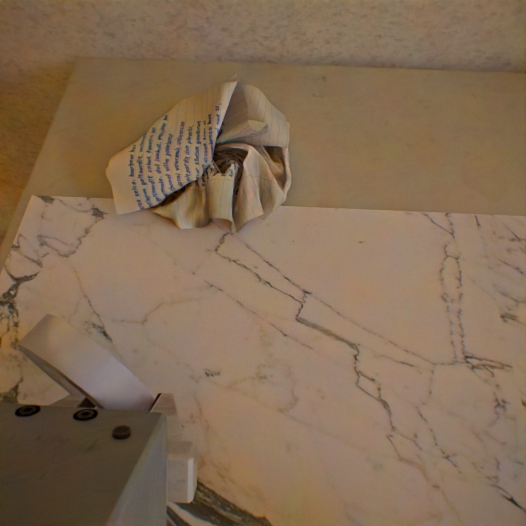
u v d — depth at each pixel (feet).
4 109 1.755
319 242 1.113
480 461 0.857
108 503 0.415
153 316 1.006
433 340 0.982
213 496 0.822
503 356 0.965
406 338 0.984
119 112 1.354
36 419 0.545
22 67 1.606
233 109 1.143
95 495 0.424
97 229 1.127
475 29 1.426
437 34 1.444
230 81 1.103
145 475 0.486
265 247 1.104
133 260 1.081
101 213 1.153
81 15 1.447
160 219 1.145
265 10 1.409
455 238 1.123
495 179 1.229
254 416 0.896
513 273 1.072
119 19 1.452
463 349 0.972
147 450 0.499
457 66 1.528
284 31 1.459
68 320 0.999
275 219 1.148
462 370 0.948
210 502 0.817
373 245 1.110
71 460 0.473
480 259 1.091
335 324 1.000
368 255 1.094
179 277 1.058
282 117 1.233
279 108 1.370
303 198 1.189
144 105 1.371
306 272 1.068
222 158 1.211
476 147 1.292
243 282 1.053
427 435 0.880
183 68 1.465
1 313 1.007
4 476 0.445
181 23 1.453
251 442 0.871
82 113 1.351
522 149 1.289
